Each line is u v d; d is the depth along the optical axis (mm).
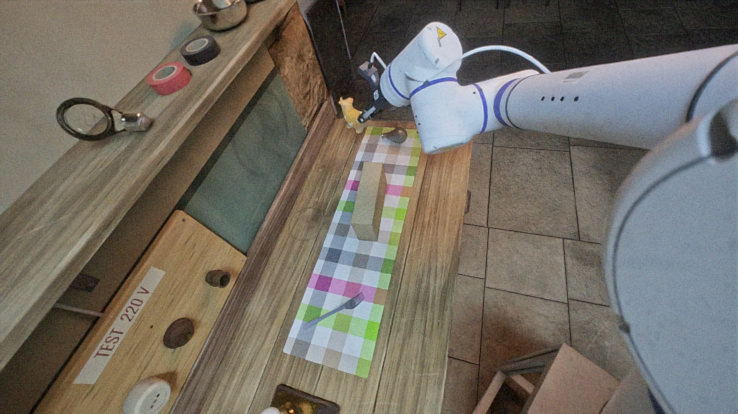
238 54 489
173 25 542
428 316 737
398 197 950
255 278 856
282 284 853
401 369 684
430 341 705
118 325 499
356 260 854
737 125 58
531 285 1538
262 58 784
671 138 74
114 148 399
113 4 449
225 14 511
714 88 200
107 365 492
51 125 401
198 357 690
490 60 2634
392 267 823
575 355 689
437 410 630
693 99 210
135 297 521
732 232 63
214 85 450
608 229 99
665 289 83
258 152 821
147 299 543
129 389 534
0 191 364
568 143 1997
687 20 2475
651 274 86
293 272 868
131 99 466
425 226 877
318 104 1118
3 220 356
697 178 68
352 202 971
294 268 875
